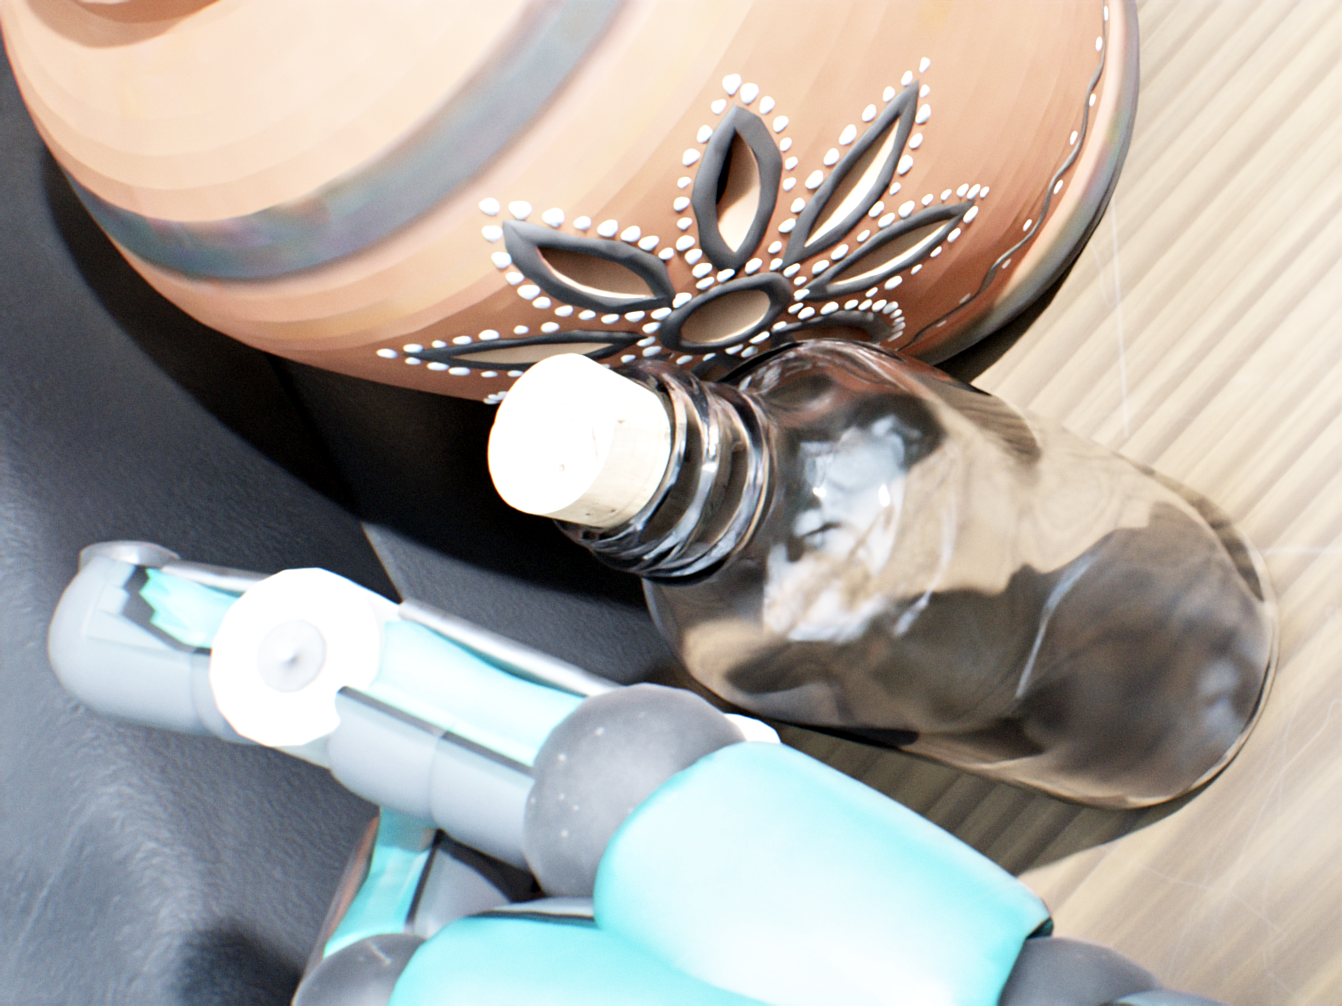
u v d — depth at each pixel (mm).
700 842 166
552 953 165
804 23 291
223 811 274
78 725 274
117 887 263
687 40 283
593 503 270
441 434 377
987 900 164
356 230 290
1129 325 367
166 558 190
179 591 186
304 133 285
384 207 288
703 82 286
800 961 160
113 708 186
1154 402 361
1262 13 368
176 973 256
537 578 363
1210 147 367
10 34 316
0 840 274
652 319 308
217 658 181
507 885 186
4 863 272
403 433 369
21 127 360
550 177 286
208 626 184
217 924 261
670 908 164
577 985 162
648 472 272
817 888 162
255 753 286
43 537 290
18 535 289
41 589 285
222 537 315
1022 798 357
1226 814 340
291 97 285
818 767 172
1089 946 166
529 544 369
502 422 275
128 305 343
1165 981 338
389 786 178
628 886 166
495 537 364
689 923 163
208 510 317
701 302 309
